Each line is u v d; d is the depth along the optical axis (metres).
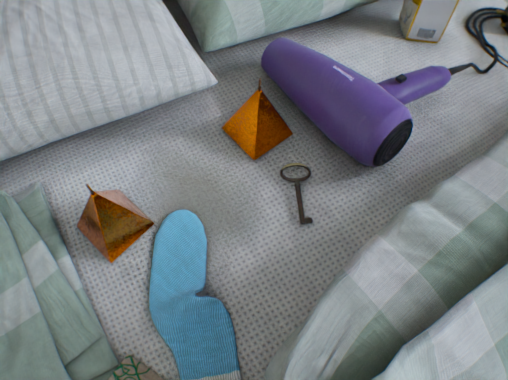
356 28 0.589
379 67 0.545
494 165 0.317
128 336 0.365
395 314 0.246
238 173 0.459
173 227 0.416
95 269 0.397
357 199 0.441
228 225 0.427
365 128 0.400
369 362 0.233
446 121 0.498
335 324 0.247
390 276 0.262
